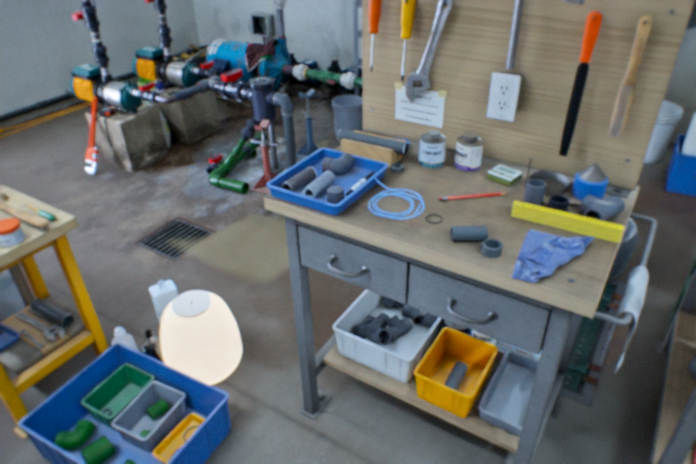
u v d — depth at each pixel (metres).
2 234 1.505
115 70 4.708
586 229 1.169
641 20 1.109
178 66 3.600
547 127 1.361
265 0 4.729
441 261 1.137
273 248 2.642
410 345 1.772
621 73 1.211
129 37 4.733
